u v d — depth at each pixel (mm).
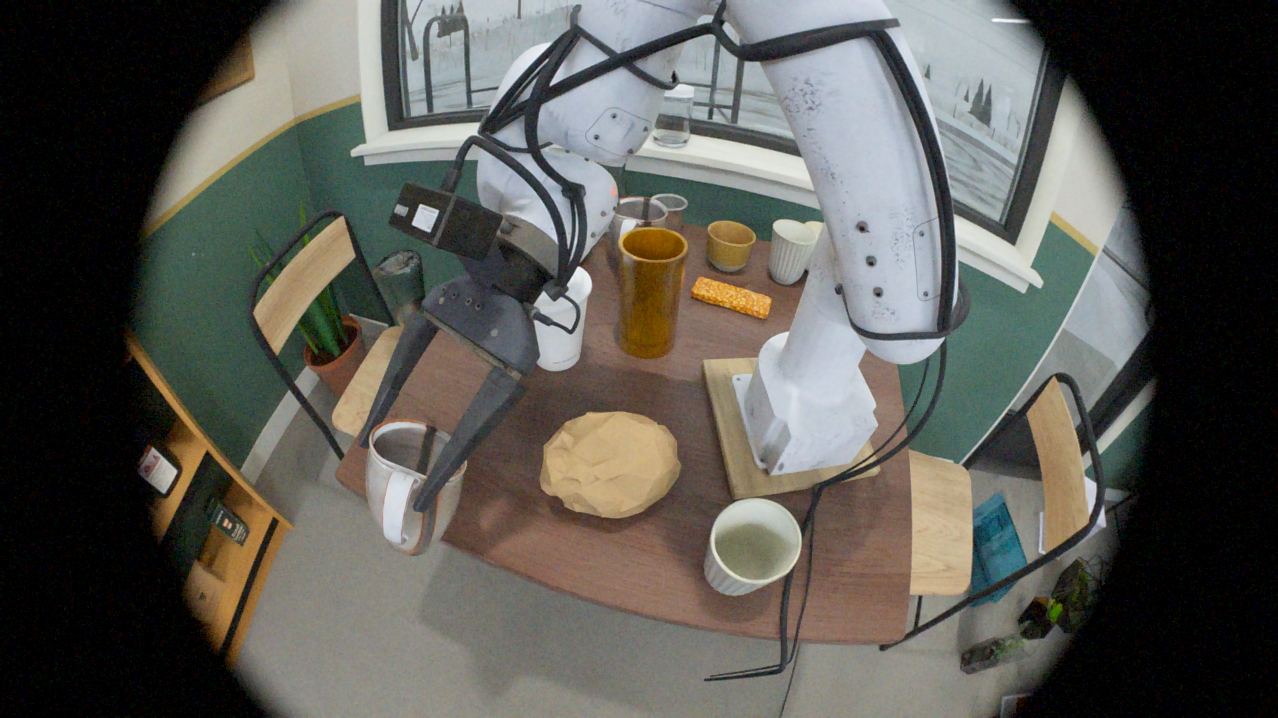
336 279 1420
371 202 1087
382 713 629
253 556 749
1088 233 484
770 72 150
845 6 105
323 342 1171
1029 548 958
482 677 799
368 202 1090
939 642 810
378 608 874
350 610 842
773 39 131
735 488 426
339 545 981
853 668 817
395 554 1006
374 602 884
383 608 879
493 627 908
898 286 197
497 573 1019
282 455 1153
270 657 602
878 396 535
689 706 785
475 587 982
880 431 494
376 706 640
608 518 413
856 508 421
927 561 619
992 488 1185
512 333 293
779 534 336
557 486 375
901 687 732
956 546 630
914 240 175
